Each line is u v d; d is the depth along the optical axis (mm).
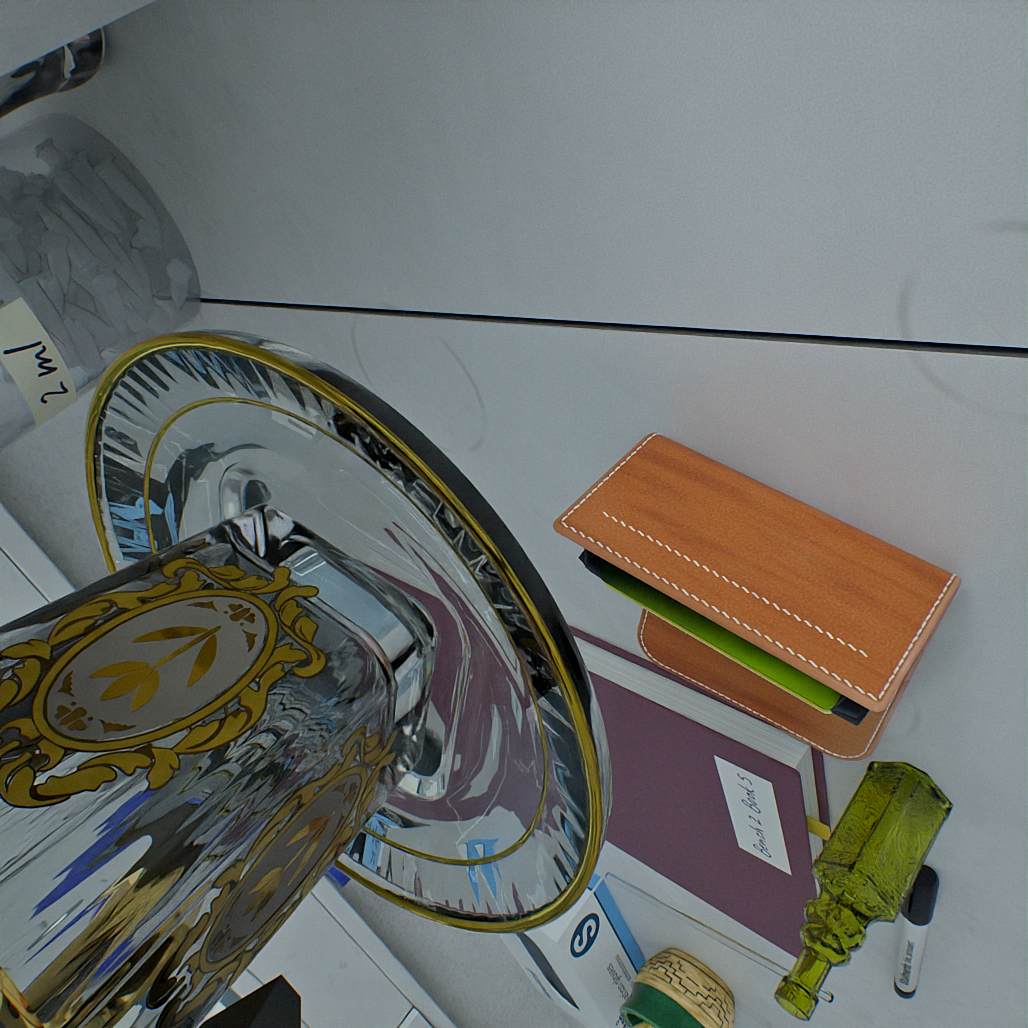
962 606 297
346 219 381
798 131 228
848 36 205
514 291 340
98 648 125
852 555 283
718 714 432
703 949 719
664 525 292
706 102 239
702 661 411
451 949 1199
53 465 740
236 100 376
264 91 360
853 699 248
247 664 128
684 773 469
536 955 946
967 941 439
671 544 286
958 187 211
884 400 264
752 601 270
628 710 463
